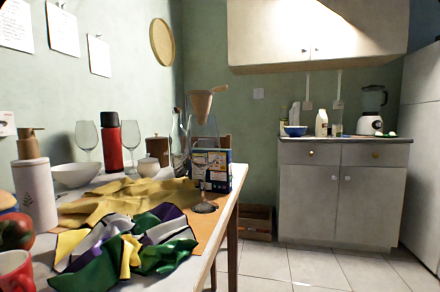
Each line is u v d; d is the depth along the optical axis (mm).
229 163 554
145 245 306
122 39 1080
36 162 355
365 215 1309
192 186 588
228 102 1838
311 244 1478
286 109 1732
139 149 1250
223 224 406
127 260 234
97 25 917
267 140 1808
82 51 844
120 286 247
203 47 1817
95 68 903
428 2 1392
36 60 673
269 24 1383
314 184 1356
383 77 1534
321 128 1343
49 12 703
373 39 1257
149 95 1347
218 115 1877
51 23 711
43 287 245
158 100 1463
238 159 1894
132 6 1154
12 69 606
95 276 228
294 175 1378
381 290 1068
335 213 1351
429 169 1190
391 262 1279
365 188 1286
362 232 1329
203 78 1858
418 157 1280
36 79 674
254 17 1398
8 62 595
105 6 960
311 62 1404
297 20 1340
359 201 1305
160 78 1483
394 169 1232
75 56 806
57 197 554
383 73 1530
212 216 429
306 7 1316
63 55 764
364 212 1308
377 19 1237
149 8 1323
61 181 607
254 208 1814
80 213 445
